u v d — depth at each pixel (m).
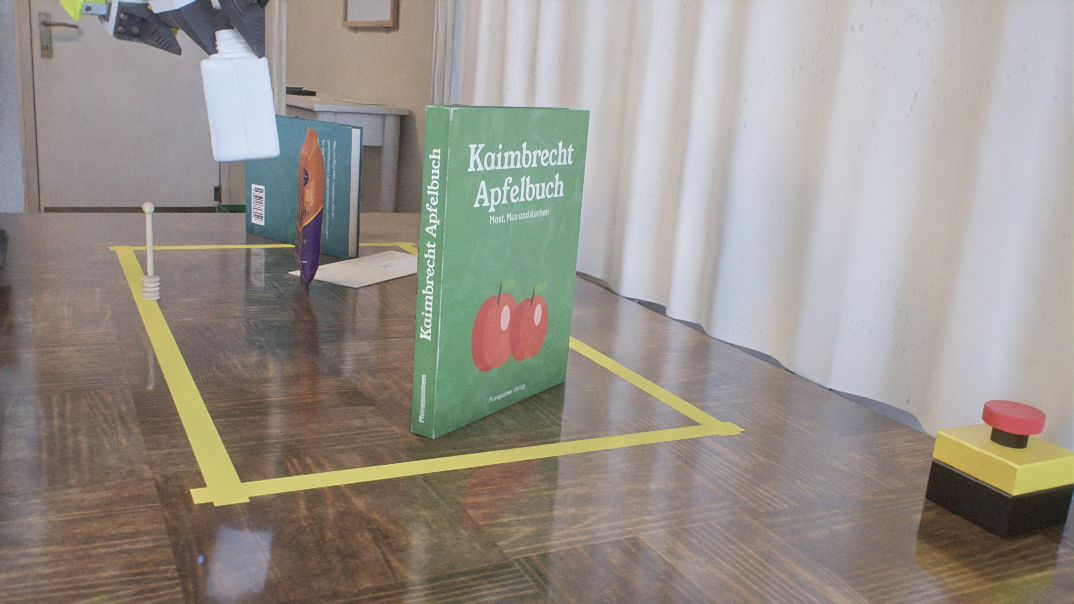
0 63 2.043
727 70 1.080
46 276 1.130
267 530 0.572
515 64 1.546
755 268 1.044
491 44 1.637
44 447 0.663
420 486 0.648
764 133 1.020
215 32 0.864
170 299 1.072
